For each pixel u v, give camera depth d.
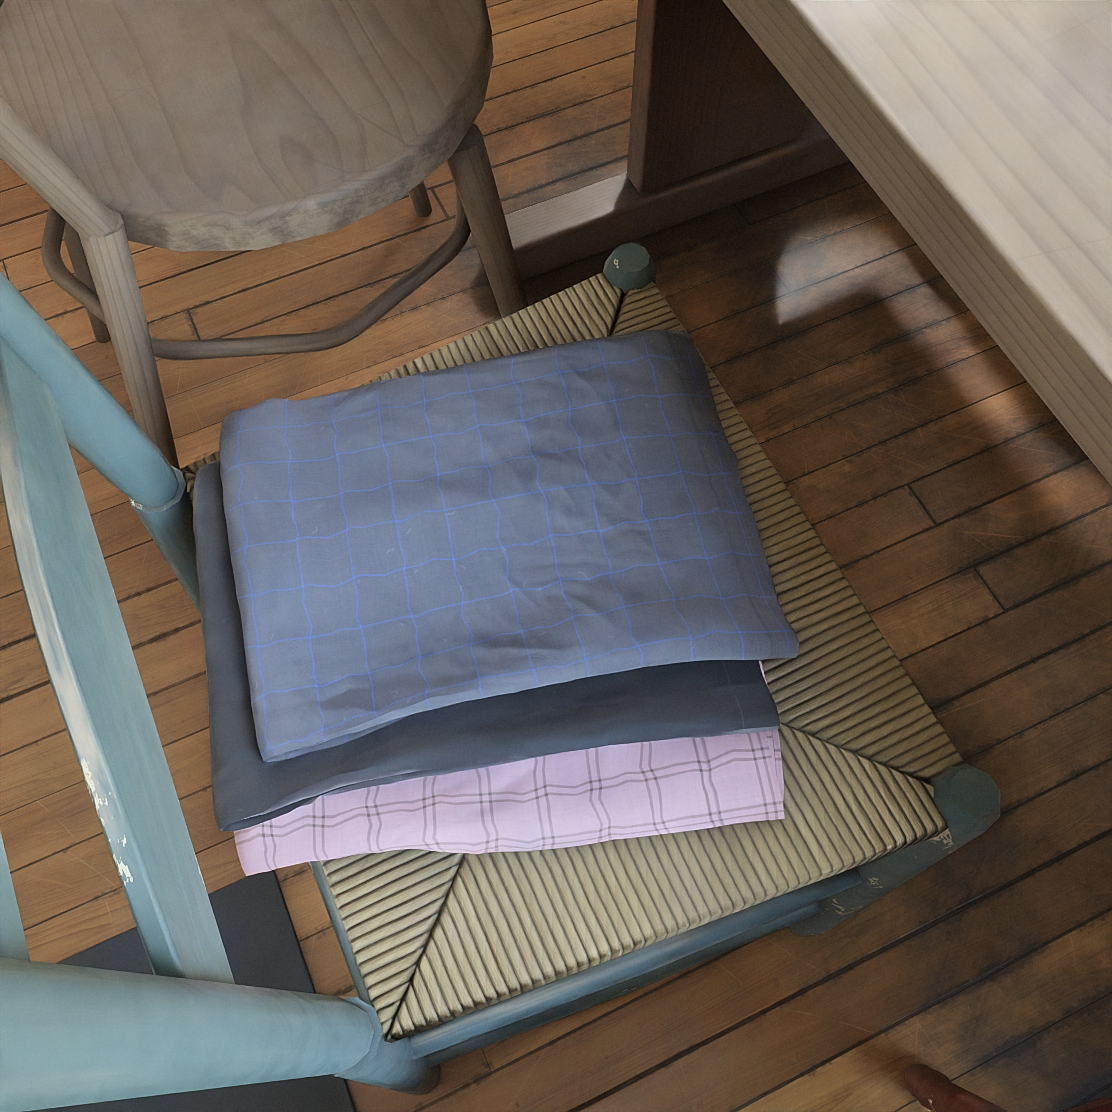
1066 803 1.023
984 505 1.166
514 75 1.466
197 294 1.303
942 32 0.398
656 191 1.284
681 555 0.612
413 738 0.557
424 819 0.548
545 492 0.619
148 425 0.917
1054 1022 0.939
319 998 0.469
